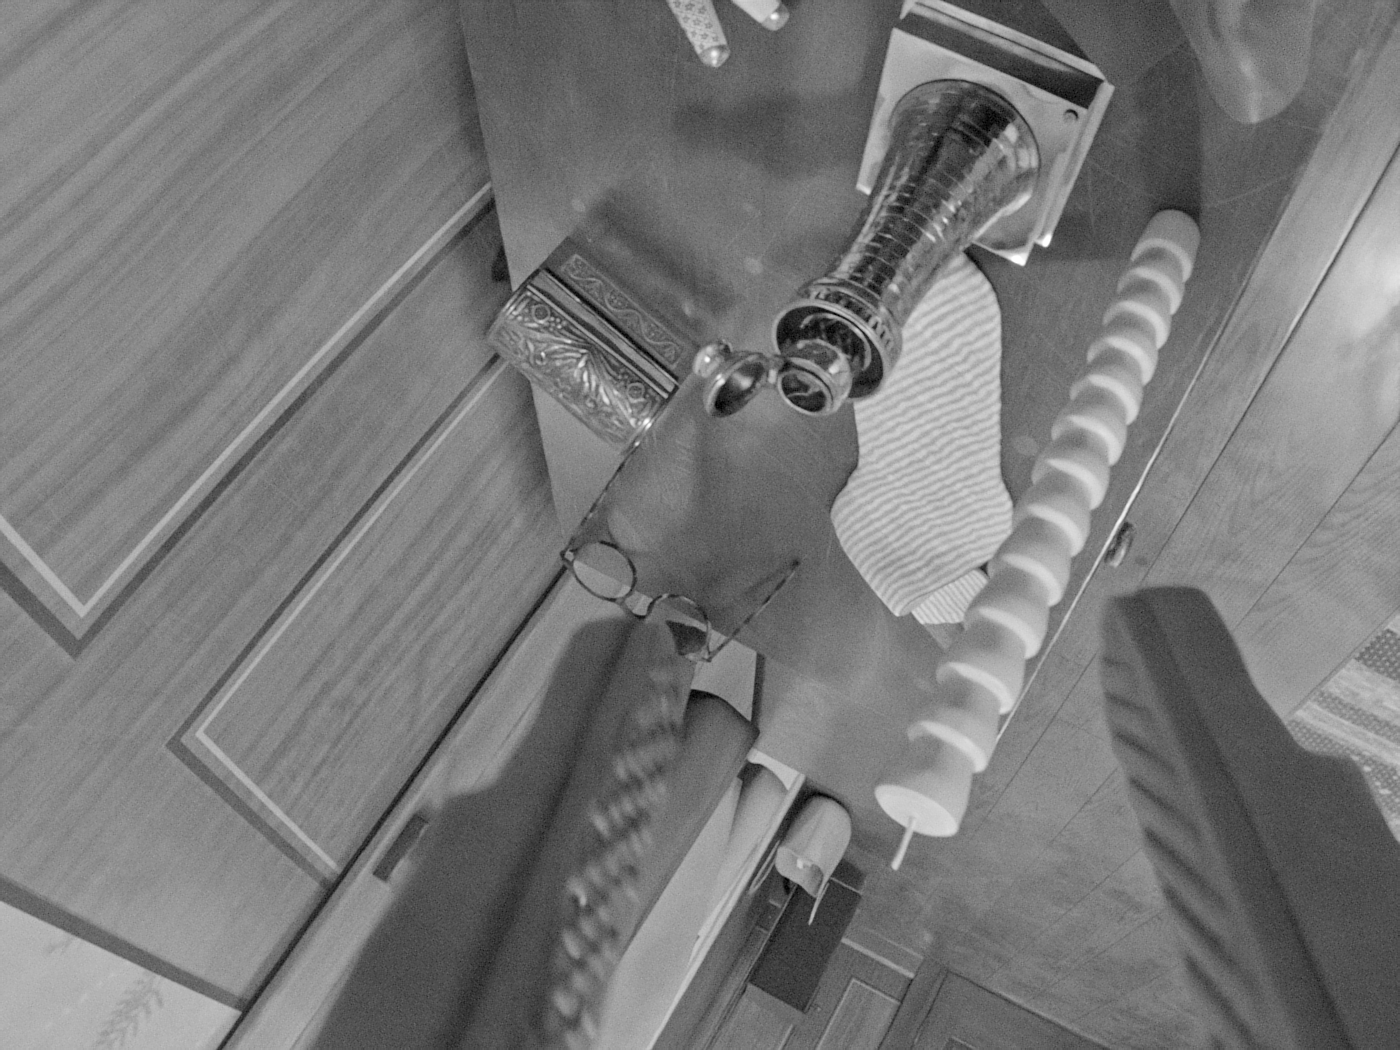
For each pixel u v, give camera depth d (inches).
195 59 15.28
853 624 28.74
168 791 22.28
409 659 30.02
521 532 33.16
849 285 12.31
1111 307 13.95
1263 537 64.96
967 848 126.73
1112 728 4.51
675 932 61.24
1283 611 68.76
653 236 21.30
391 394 23.98
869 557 23.73
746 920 157.46
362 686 28.24
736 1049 162.27
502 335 22.38
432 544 28.53
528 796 3.61
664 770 4.55
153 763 21.45
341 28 17.68
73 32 13.25
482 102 20.79
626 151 19.85
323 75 17.83
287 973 29.89
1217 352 56.81
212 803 23.99
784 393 12.64
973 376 19.34
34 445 15.65
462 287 24.68
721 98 17.72
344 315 21.31
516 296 21.97
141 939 23.36
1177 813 3.34
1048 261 16.75
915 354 19.73
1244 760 3.19
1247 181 13.83
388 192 20.85
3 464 15.24
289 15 16.52
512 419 29.60
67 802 19.43
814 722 77.34
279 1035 30.69
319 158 18.70
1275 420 57.92
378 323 22.44
